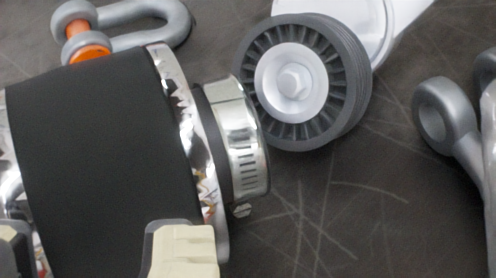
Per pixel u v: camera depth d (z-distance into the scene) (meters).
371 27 0.300
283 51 0.295
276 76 0.305
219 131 0.250
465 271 0.274
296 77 0.293
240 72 0.310
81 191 0.217
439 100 0.289
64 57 0.349
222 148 0.250
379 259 0.282
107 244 0.223
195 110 0.228
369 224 0.294
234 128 0.251
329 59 0.289
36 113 0.224
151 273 0.165
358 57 0.296
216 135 0.250
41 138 0.219
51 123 0.222
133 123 0.225
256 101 0.316
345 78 0.293
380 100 0.338
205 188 0.228
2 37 0.403
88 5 0.371
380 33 0.301
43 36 0.398
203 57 0.370
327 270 0.282
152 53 0.244
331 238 0.291
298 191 0.308
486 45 0.356
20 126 0.221
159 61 0.239
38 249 0.216
